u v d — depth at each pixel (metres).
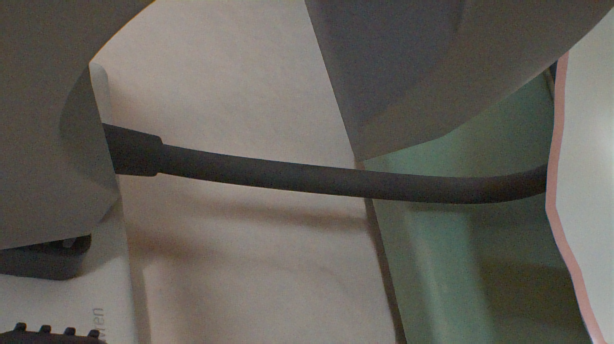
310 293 0.315
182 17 0.351
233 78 0.346
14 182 0.130
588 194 0.277
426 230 0.316
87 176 0.135
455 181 0.313
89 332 0.243
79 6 0.100
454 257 0.315
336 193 0.303
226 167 0.291
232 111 0.339
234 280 0.307
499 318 0.309
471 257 0.317
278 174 0.295
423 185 0.309
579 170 0.277
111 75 0.328
